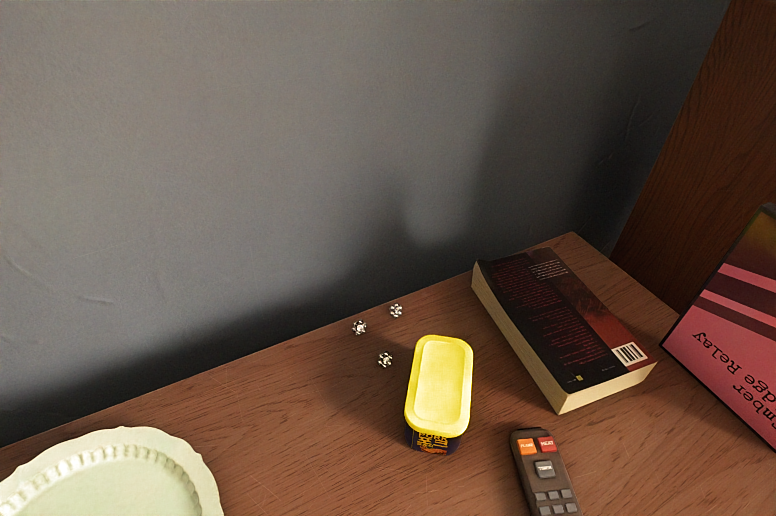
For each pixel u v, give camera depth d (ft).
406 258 2.152
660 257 1.935
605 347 1.335
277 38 1.237
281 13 1.200
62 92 1.068
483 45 1.585
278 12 1.195
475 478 1.153
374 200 1.810
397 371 1.402
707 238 1.696
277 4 1.181
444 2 1.408
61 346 1.524
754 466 1.175
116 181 1.269
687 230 1.775
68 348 1.544
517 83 1.780
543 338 1.358
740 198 1.537
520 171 2.152
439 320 1.564
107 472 1.115
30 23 0.955
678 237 1.823
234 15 1.148
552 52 1.763
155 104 1.191
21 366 1.495
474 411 1.300
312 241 1.788
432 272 2.333
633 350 1.327
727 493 1.122
